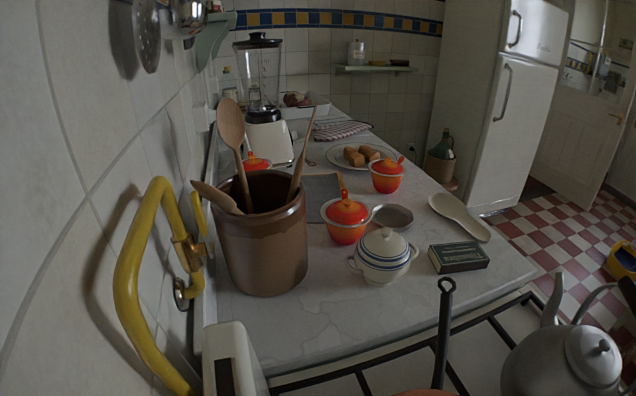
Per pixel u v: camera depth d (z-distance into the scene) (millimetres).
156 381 203
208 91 1079
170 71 442
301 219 427
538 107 1625
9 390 56
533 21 1243
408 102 2061
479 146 1675
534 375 267
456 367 390
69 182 140
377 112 2032
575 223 2166
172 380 185
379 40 1728
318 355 384
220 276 500
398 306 452
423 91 2045
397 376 384
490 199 1970
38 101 105
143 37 209
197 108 648
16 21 73
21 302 81
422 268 526
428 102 2113
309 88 1782
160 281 284
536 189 2693
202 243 308
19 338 73
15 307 77
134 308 140
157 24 236
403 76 1929
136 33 197
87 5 145
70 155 144
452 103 1827
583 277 1605
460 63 1652
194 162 618
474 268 515
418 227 634
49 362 88
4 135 80
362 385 341
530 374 273
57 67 121
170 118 429
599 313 1330
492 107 1508
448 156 1725
